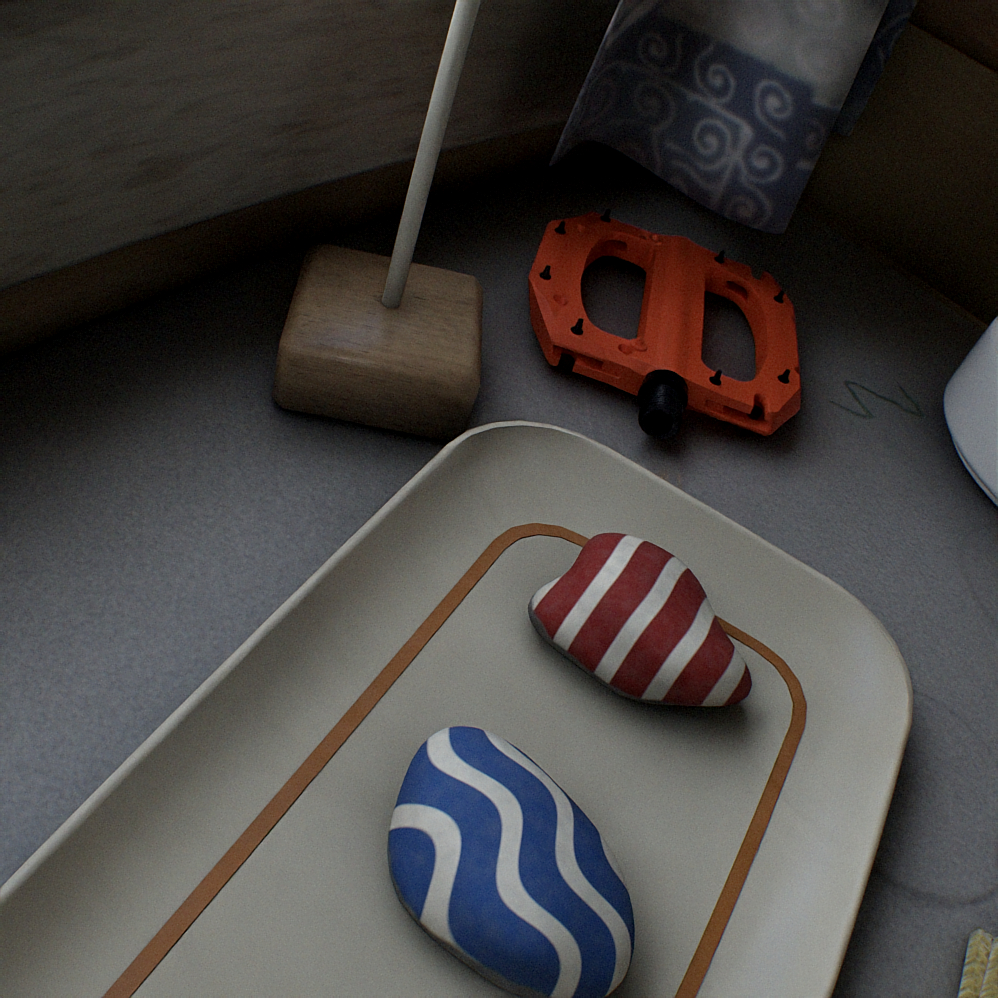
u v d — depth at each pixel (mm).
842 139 541
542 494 295
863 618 281
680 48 365
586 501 297
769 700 266
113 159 251
